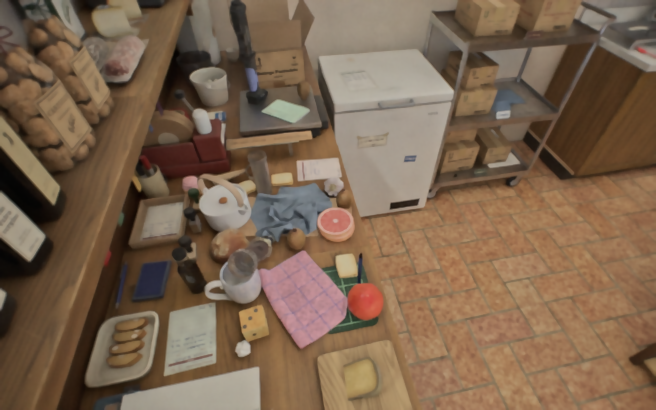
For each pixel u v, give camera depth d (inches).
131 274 34.85
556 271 77.27
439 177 89.95
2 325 11.97
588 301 72.20
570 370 62.57
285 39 54.17
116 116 22.16
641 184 97.72
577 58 87.23
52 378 11.63
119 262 35.36
